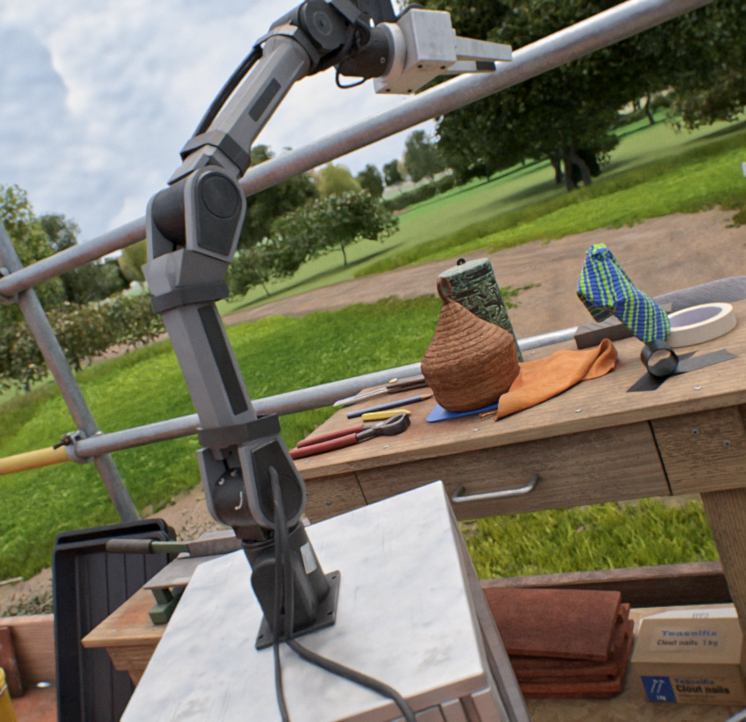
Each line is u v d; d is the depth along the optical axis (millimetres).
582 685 1193
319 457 1174
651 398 913
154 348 42753
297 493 732
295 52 827
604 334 1197
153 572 1935
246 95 778
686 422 898
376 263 45333
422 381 1343
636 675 1138
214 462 756
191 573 1528
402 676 597
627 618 1274
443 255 37284
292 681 646
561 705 1205
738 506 929
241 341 32623
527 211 42003
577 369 1093
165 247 746
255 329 34862
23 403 40157
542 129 46721
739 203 20380
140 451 18067
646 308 1036
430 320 20536
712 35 38698
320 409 15155
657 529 6695
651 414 897
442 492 913
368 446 1137
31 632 2334
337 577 788
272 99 797
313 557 754
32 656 2379
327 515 1180
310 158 1461
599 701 1184
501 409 1033
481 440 1004
